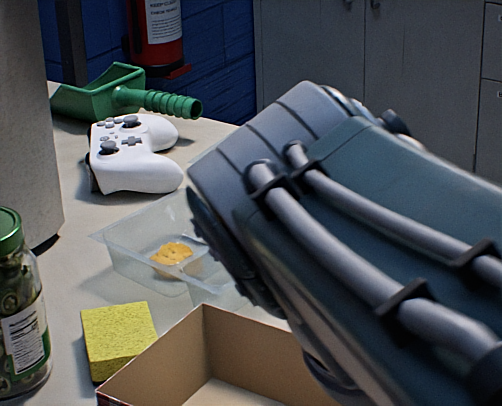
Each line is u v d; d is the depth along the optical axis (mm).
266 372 751
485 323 190
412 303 196
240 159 359
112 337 834
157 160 1095
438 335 182
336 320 233
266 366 751
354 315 225
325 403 727
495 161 2989
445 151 3074
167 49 2716
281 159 354
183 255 975
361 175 286
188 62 3077
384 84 3103
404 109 3098
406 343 201
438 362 189
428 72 2998
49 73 2737
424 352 195
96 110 1258
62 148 1233
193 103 1226
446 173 255
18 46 912
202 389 762
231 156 362
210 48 3152
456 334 177
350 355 242
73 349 862
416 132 3106
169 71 2742
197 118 1222
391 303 199
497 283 189
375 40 3058
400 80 3065
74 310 916
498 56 2848
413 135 3117
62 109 1297
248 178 325
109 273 971
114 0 2737
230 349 766
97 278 964
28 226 979
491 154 2987
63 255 1004
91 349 819
